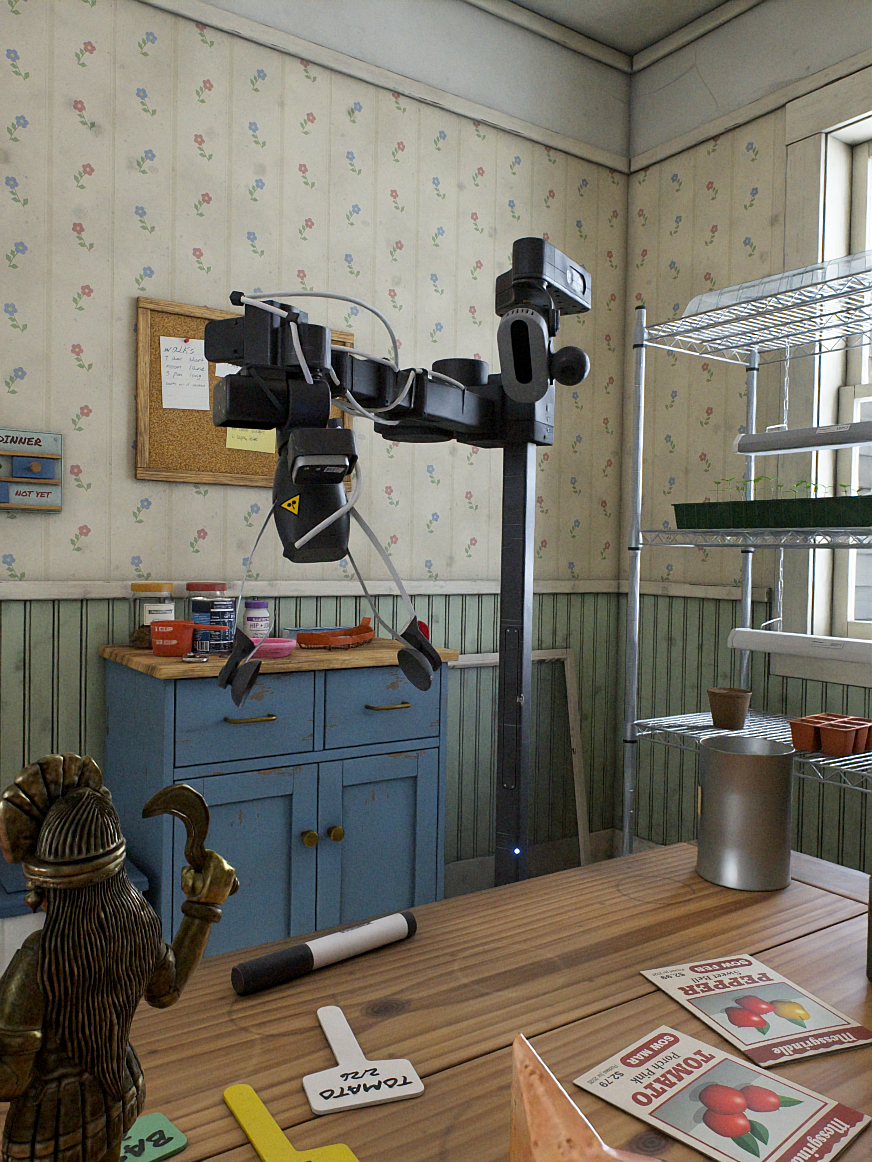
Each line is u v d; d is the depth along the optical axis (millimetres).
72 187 1959
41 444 1928
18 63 1892
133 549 2056
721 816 742
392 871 1984
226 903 1770
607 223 2853
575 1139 156
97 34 1979
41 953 269
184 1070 466
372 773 1939
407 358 2452
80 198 1969
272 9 2205
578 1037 505
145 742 1770
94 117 1980
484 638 2618
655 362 2805
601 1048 494
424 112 2458
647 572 2830
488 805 2646
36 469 1889
